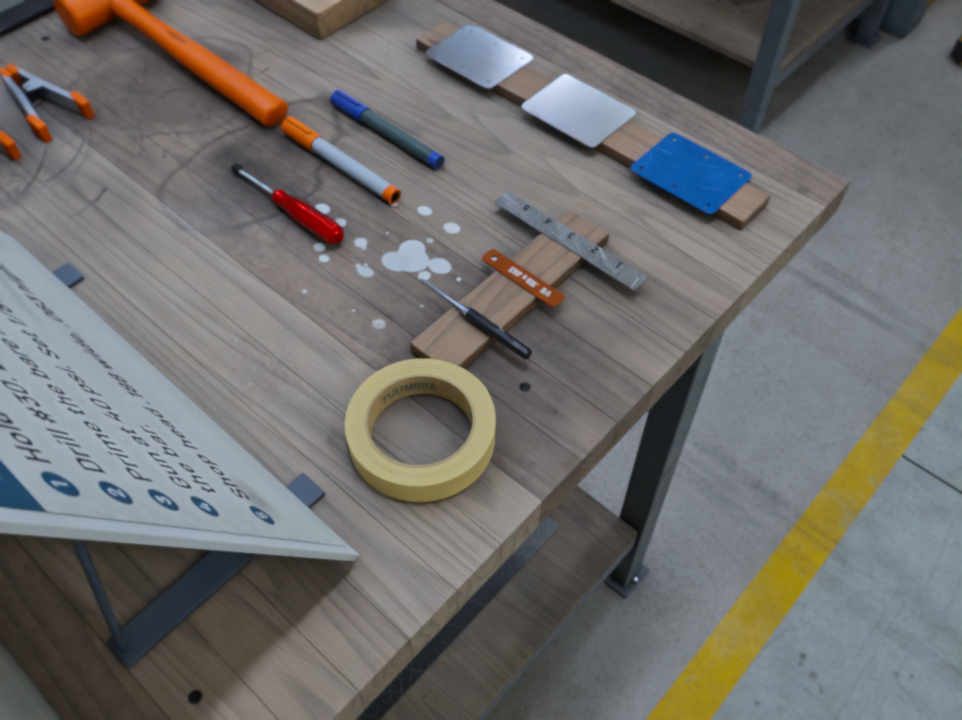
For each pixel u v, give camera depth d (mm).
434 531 615
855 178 2133
